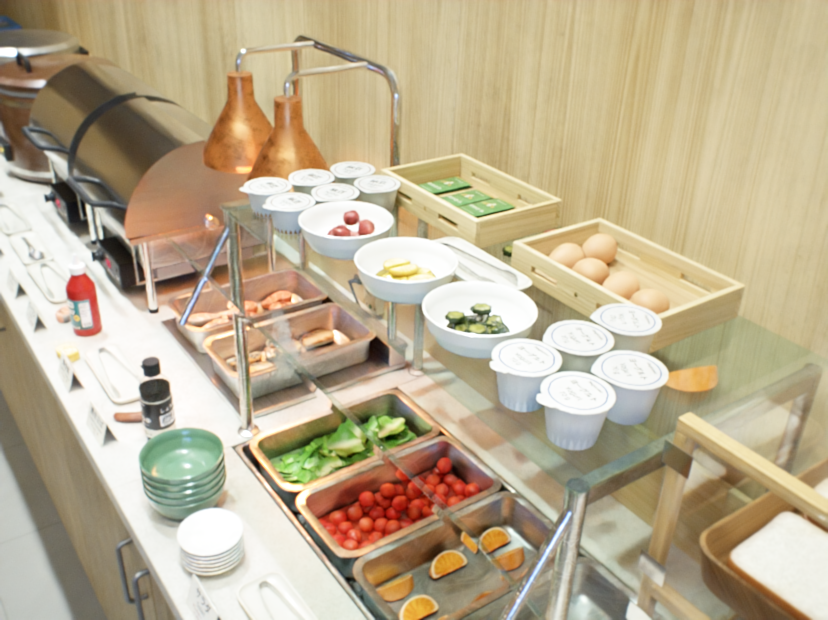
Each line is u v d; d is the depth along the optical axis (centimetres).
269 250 204.2
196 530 127.2
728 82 107.3
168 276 196.4
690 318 100.8
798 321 107.9
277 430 154.1
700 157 113.7
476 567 135.1
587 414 79.0
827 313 104.2
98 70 230.8
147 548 129.9
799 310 107.3
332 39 185.0
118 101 211.4
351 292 203.9
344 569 131.3
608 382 84.6
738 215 111.2
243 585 122.4
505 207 133.3
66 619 223.0
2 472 272.8
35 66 256.2
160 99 217.8
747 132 106.9
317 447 154.6
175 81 272.9
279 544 131.5
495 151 148.9
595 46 123.9
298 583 124.8
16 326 191.5
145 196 179.5
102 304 196.0
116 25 308.6
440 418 161.6
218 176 187.9
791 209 104.6
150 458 136.1
